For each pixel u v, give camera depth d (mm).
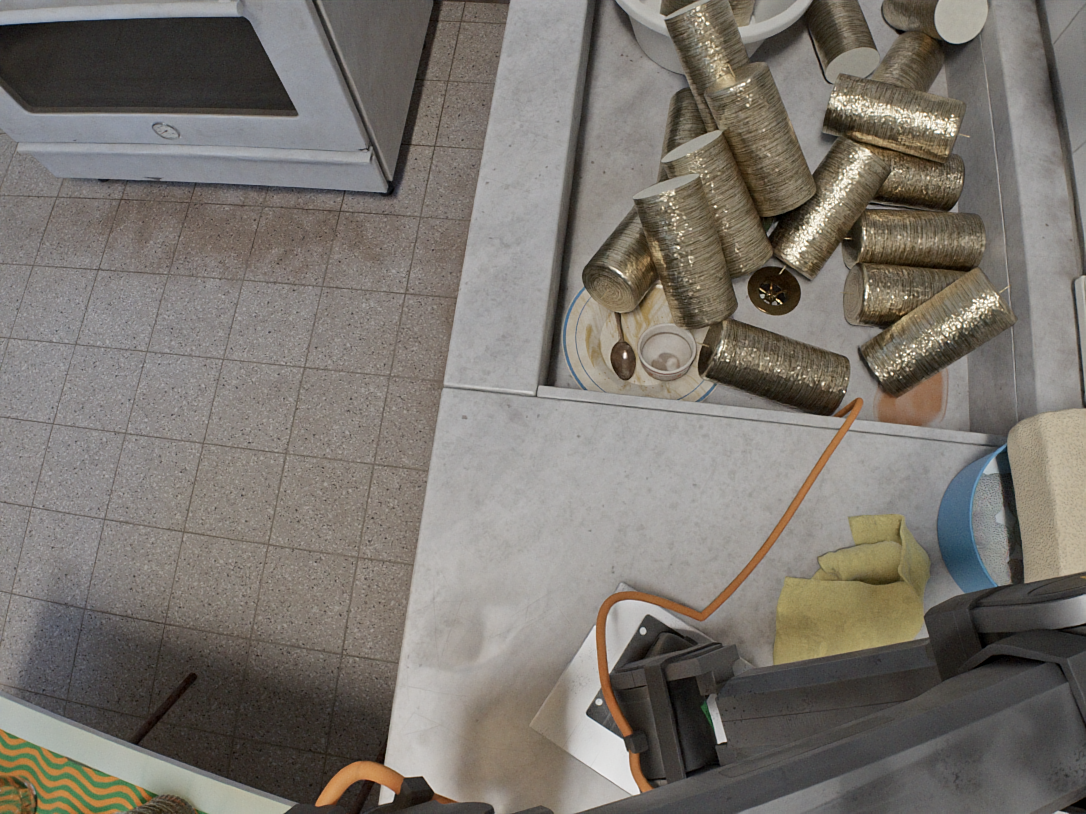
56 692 1525
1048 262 701
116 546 1607
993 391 750
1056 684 229
